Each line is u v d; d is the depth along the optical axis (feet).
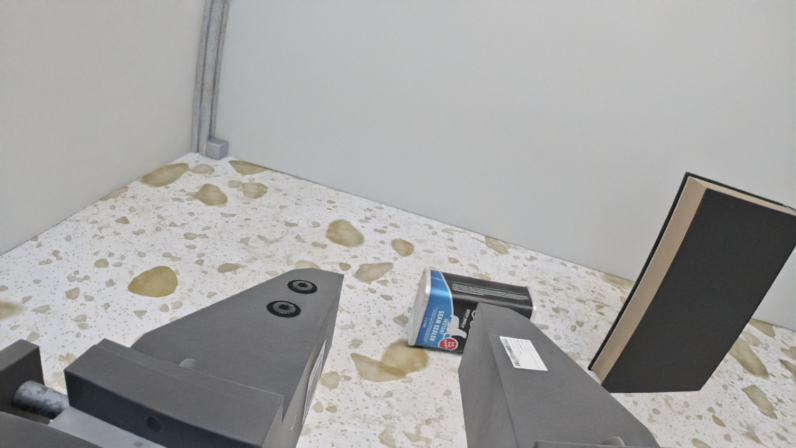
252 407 0.204
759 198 1.195
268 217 1.969
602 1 1.705
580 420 0.278
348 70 2.105
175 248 1.608
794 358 1.746
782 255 1.166
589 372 1.479
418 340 1.413
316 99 2.199
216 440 0.180
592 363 1.469
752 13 1.523
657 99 1.798
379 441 1.090
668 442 1.198
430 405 1.238
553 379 0.329
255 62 2.199
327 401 1.174
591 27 1.763
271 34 2.122
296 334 0.322
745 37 1.569
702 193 1.108
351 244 1.925
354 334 1.443
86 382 0.179
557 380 0.329
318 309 0.368
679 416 1.312
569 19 1.775
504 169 2.106
